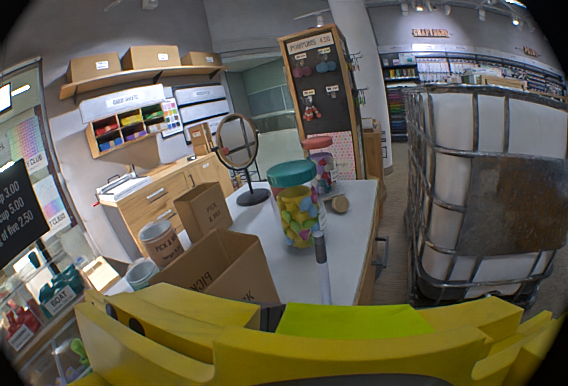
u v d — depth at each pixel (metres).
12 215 0.175
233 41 2.670
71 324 0.195
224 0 2.352
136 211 1.327
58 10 0.586
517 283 0.499
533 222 0.378
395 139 4.344
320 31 0.769
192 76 2.351
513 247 0.465
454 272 0.698
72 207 1.257
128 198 1.274
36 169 0.893
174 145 2.236
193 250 0.245
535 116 0.286
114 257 1.596
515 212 0.430
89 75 1.077
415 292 0.947
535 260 0.405
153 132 1.725
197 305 0.058
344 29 2.099
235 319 0.052
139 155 1.855
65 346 0.167
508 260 0.517
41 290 0.180
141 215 1.364
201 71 2.347
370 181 0.654
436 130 0.626
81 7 0.811
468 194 0.544
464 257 0.648
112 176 1.605
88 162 1.375
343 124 0.940
